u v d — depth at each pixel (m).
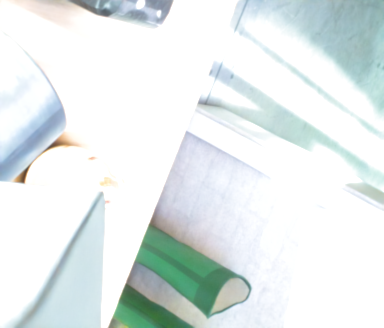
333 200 1.570
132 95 0.268
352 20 2.351
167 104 0.289
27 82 0.172
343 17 2.284
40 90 0.174
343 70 2.479
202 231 1.774
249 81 1.987
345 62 2.461
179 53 0.280
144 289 1.874
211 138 1.746
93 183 0.229
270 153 1.657
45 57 0.224
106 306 0.324
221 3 0.287
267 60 2.014
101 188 0.230
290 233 1.641
